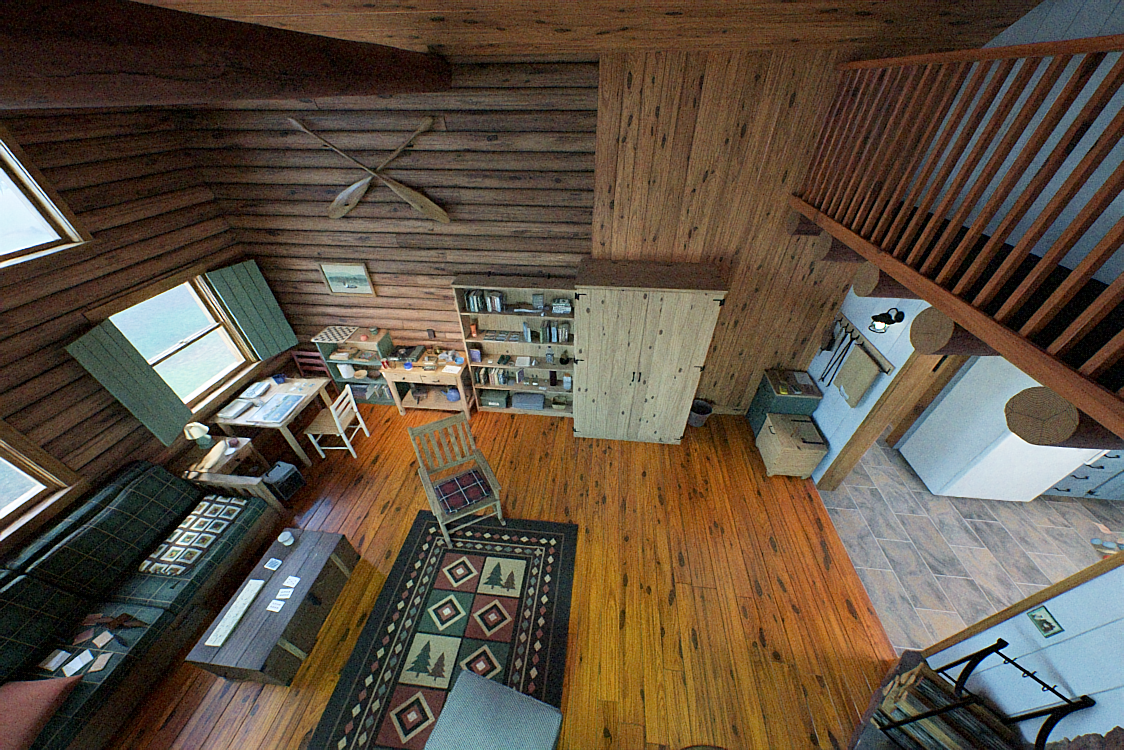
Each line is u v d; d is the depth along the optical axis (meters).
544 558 3.406
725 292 3.189
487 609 3.081
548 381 4.768
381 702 2.618
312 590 2.839
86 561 2.747
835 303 3.822
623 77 2.865
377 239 3.900
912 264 1.950
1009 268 1.470
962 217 1.687
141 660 2.586
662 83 2.864
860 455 3.593
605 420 4.334
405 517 3.751
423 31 2.666
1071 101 1.322
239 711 2.589
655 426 4.311
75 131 2.779
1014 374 3.218
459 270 4.029
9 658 2.367
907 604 3.104
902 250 2.023
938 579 3.260
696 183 3.266
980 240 2.351
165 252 3.428
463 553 3.452
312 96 1.748
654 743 2.460
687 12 2.399
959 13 2.309
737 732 2.494
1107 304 1.174
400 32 2.686
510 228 3.688
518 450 4.436
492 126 3.161
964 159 2.626
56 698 2.248
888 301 3.204
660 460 4.309
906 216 2.023
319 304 4.552
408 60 2.374
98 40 0.957
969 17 2.338
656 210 3.439
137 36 1.035
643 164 3.217
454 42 2.758
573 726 2.521
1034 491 3.628
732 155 3.109
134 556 2.978
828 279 3.675
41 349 2.712
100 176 2.939
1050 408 1.283
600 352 3.732
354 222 3.822
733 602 3.121
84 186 2.868
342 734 2.489
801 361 4.301
